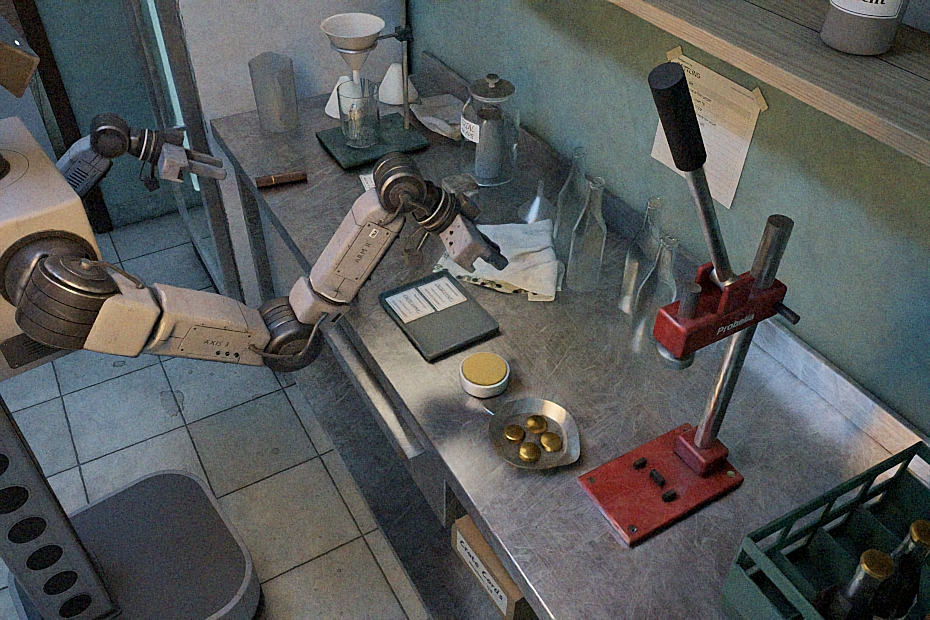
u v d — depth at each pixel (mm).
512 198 1652
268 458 2209
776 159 1182
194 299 1097
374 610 1874
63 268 954
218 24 1844
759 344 1318
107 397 2371
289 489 2132
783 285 899
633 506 1057
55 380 2420
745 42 890
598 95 1507
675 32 954
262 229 2094
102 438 2252
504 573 1605
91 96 2701
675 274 1452
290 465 2193
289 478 2159
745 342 950
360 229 1121
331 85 2090
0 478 1242
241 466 2187
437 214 1135
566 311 1380
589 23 1461
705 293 885
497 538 1034
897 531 1046
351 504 2099
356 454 1978
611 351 1305
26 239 994
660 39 1313
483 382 1203
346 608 1876
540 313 1374
